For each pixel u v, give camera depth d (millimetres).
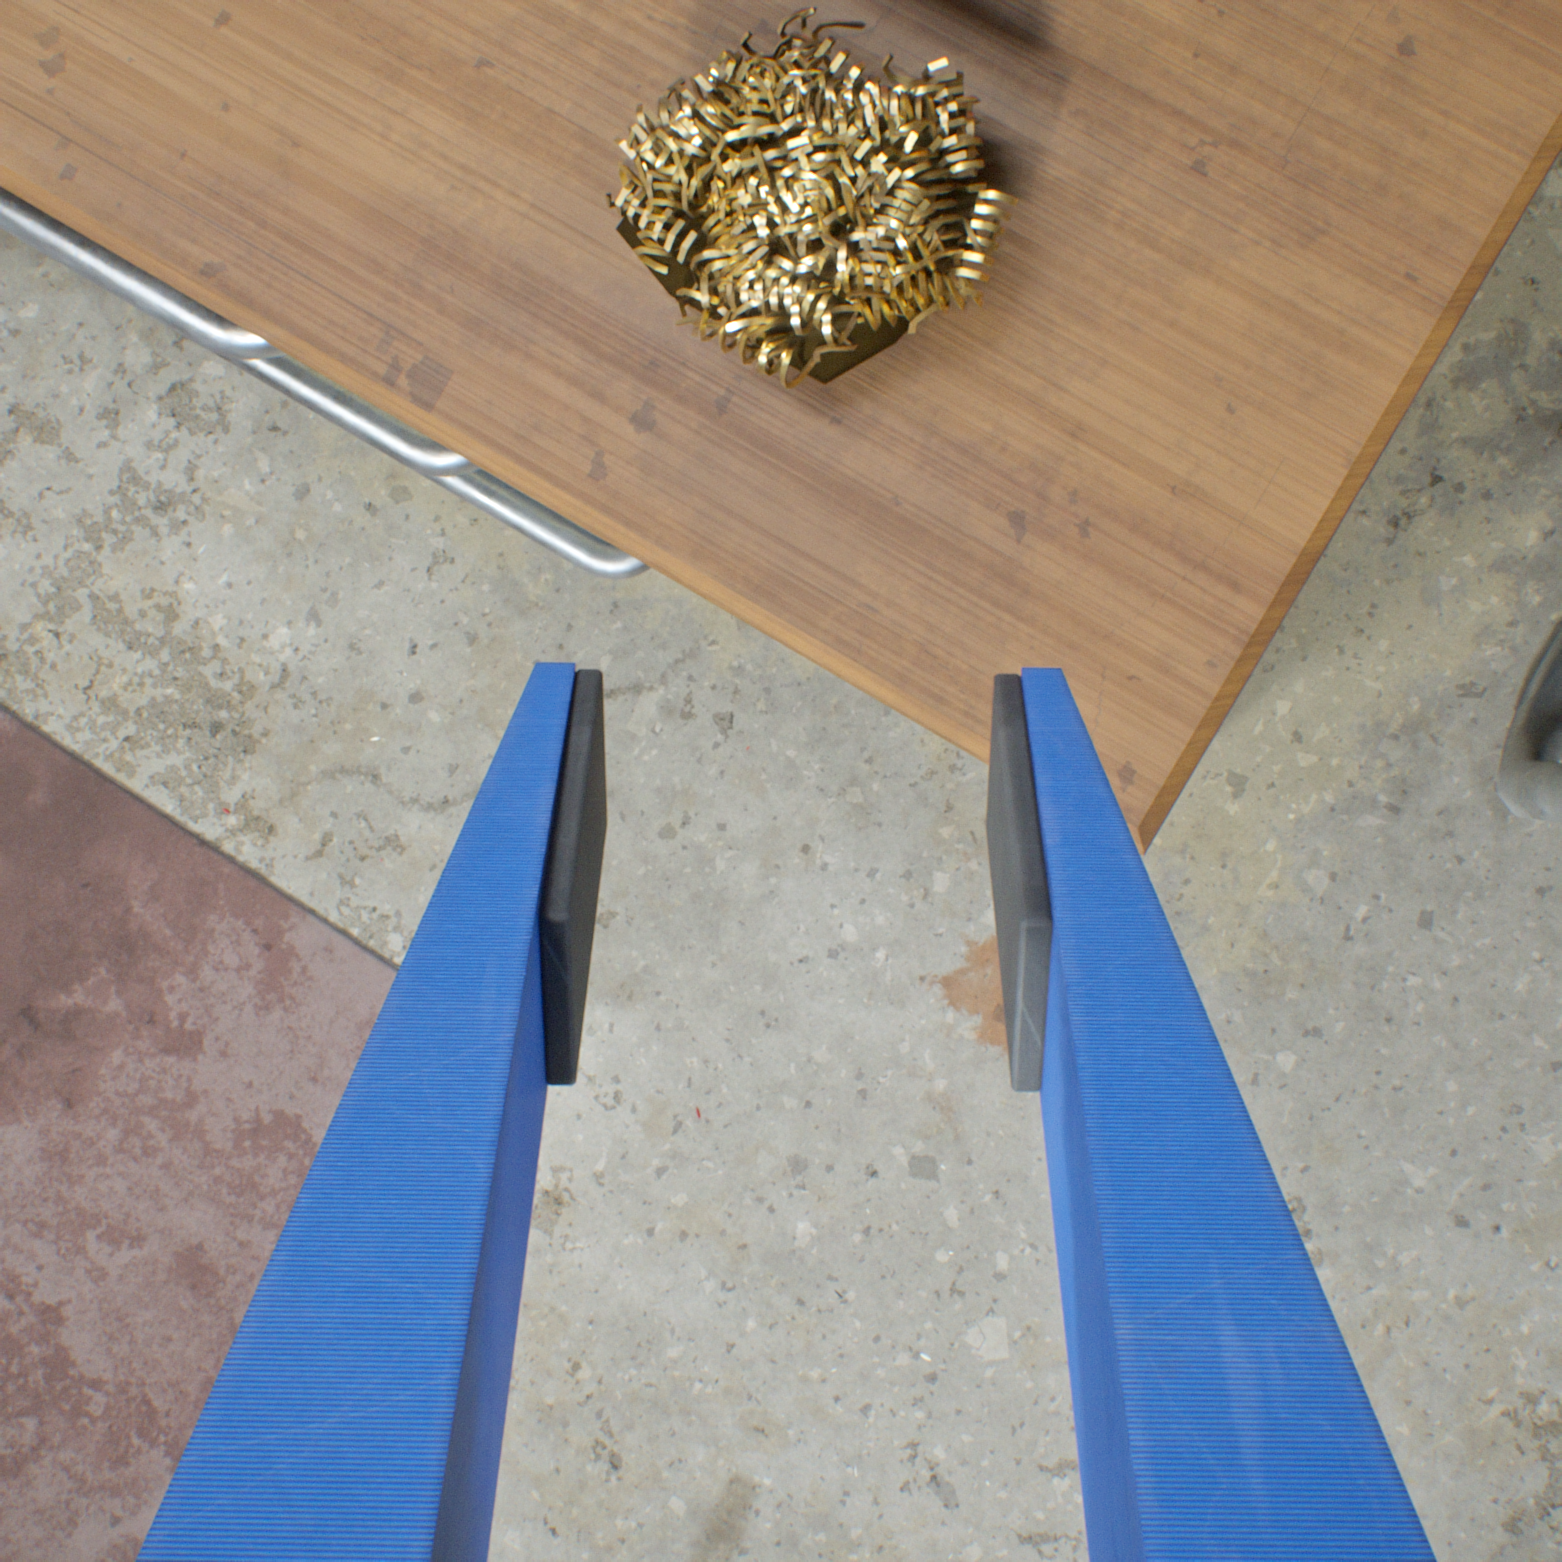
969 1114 1072
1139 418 320
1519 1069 1044
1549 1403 1035
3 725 1133
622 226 317
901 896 1081
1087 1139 151
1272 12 320
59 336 1143
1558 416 1056
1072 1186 159
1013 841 180
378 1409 132
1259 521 317
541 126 332
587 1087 1094
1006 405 322
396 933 1108
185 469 1132
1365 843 1057
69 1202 1118
